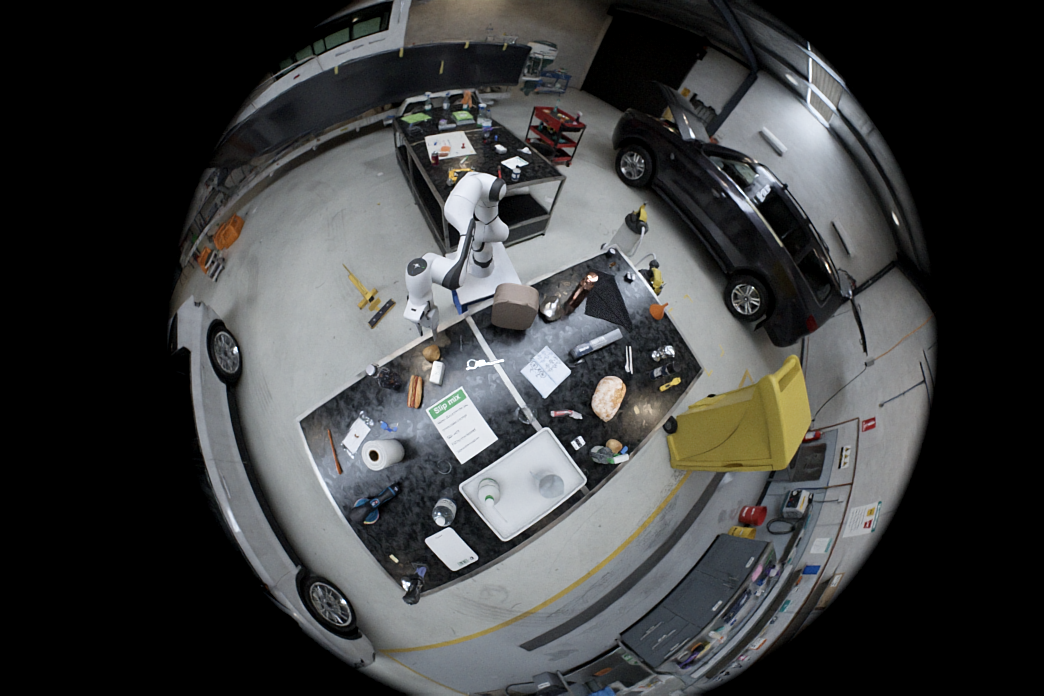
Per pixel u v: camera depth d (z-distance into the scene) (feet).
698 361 5.038
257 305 4.112
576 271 4.894
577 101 18.065
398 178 7.867
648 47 11.173
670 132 8.000
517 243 8.112
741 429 4.333
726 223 8.449
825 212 9.086
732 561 4.106
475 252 4.044
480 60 7.153
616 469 3.659
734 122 11.828
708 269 11.284
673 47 9.432
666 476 6.539
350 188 7.021
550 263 8.173
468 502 2.875
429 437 3.076
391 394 3.111
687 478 6.689
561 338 4.254
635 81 15.848
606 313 4.707
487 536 2.726
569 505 3.242
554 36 12.350
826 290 12.059
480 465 3.147
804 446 6.981
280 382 3.987
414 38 6.388
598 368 4.246
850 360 6.847
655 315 5.025
